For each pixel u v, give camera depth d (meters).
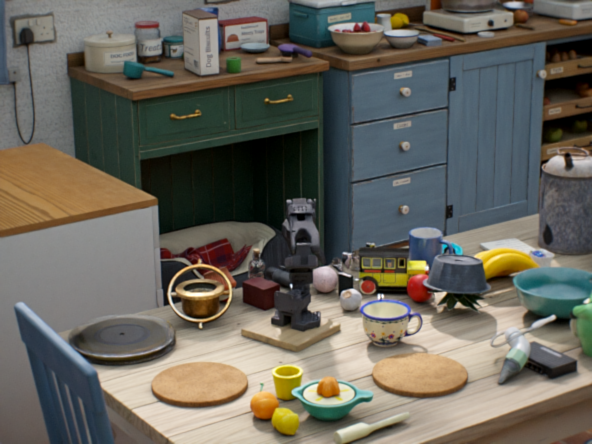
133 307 3.851
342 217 5.294
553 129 5.981
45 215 3.670
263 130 4.980
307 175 5.244
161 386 2.659
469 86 5.426
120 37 4.929
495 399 2.612
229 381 2.677
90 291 3.758
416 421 2.527
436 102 5.340
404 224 5.406
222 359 2.809
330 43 5.294
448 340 2.888
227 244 5.372
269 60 4.998
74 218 3.672
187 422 2.536
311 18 5.263
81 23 5.001
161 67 4.970
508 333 2.780
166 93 4.675
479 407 2.580
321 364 2.778
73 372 2.420
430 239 3.244
